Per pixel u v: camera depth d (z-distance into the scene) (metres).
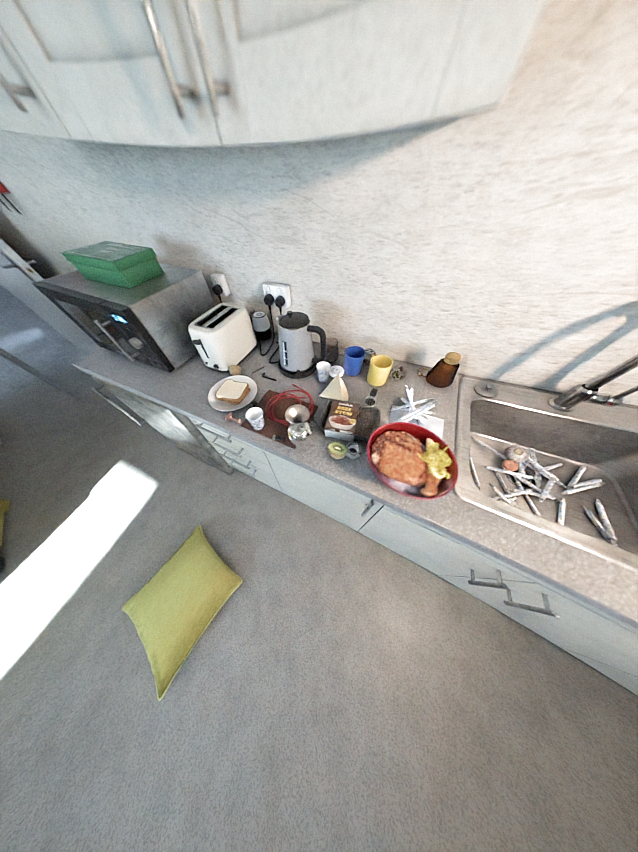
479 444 0.832
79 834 0.884
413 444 0.556
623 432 0.664
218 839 0.844
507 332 0.687
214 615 1.087
